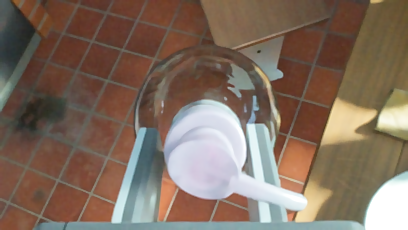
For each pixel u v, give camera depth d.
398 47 0.584
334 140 0.558
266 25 0.982
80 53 1.619
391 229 0.491
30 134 1.540
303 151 1.320
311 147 1.319
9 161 1.519
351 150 0.549
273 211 0.094
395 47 0.585
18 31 1.513
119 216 0.098
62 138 1.508
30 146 1.523
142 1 1.645
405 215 0.496
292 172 1.305
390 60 0.580
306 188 0.544
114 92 1.530
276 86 1.413
